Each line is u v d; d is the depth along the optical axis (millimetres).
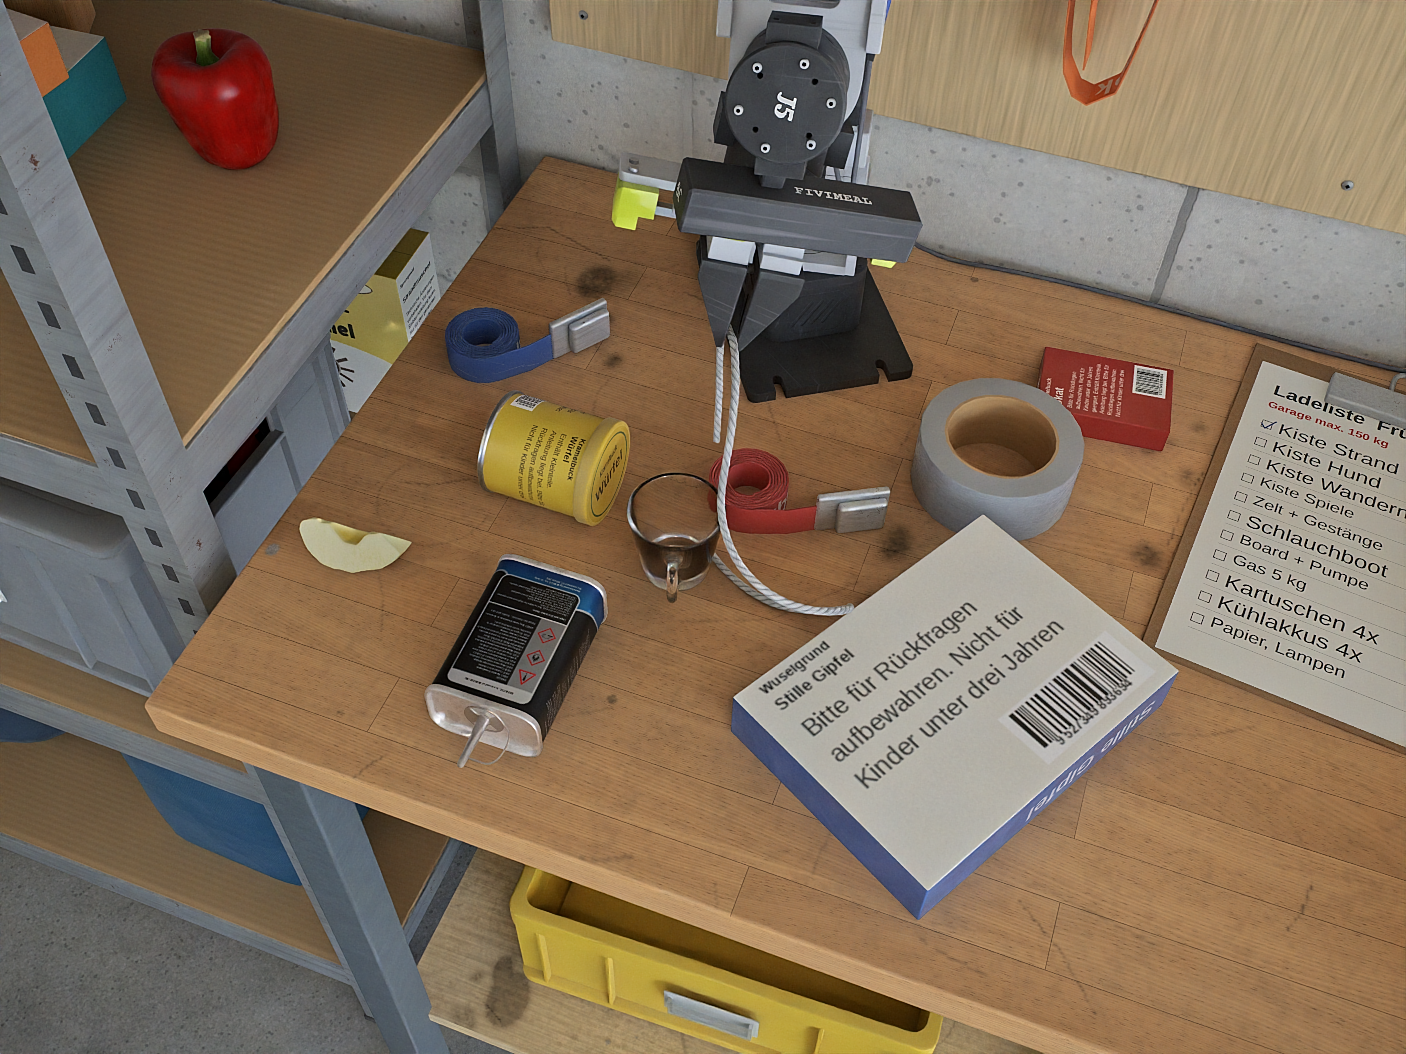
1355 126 929
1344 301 1053
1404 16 866
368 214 1004
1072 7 905
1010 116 1015
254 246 979
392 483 975
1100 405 1003
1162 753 850
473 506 964
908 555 943
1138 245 1081
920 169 1100
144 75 1107
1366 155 941
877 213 704
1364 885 798
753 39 677
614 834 810
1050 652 846
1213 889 795
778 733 808
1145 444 1003
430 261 1303
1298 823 822
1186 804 828
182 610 952
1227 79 936
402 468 984
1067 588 877
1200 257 1069
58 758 1634
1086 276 1119
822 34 662
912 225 708
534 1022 1370
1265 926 781
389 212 1028
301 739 847
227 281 956
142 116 1073
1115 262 1100
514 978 1397
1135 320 1092
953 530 954
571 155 1217
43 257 700
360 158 1044
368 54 1130
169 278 957
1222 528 957
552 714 837
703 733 854
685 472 986
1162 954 770
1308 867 804
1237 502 972
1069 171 1054
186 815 1474
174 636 1139
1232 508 968
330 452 993
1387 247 1008
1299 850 811
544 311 1088
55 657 1206
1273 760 848
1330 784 838
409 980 1288
